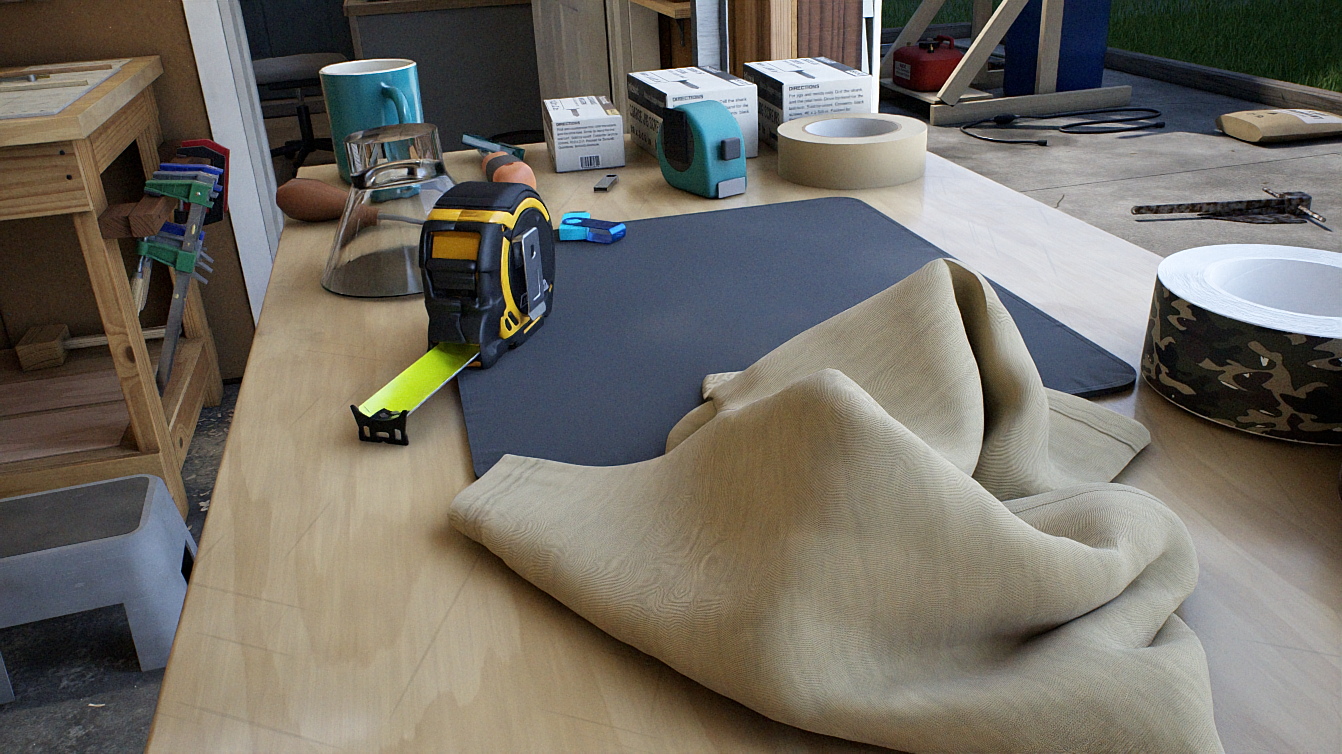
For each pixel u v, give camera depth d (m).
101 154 1.906
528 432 0.489
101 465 1.970
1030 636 0.328
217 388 2.589
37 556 1.615
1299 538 0.391
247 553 0.416
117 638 1.781
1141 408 0.490
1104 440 0.447
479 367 0.558
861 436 0.324
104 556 1.639
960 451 0.389
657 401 0.511
